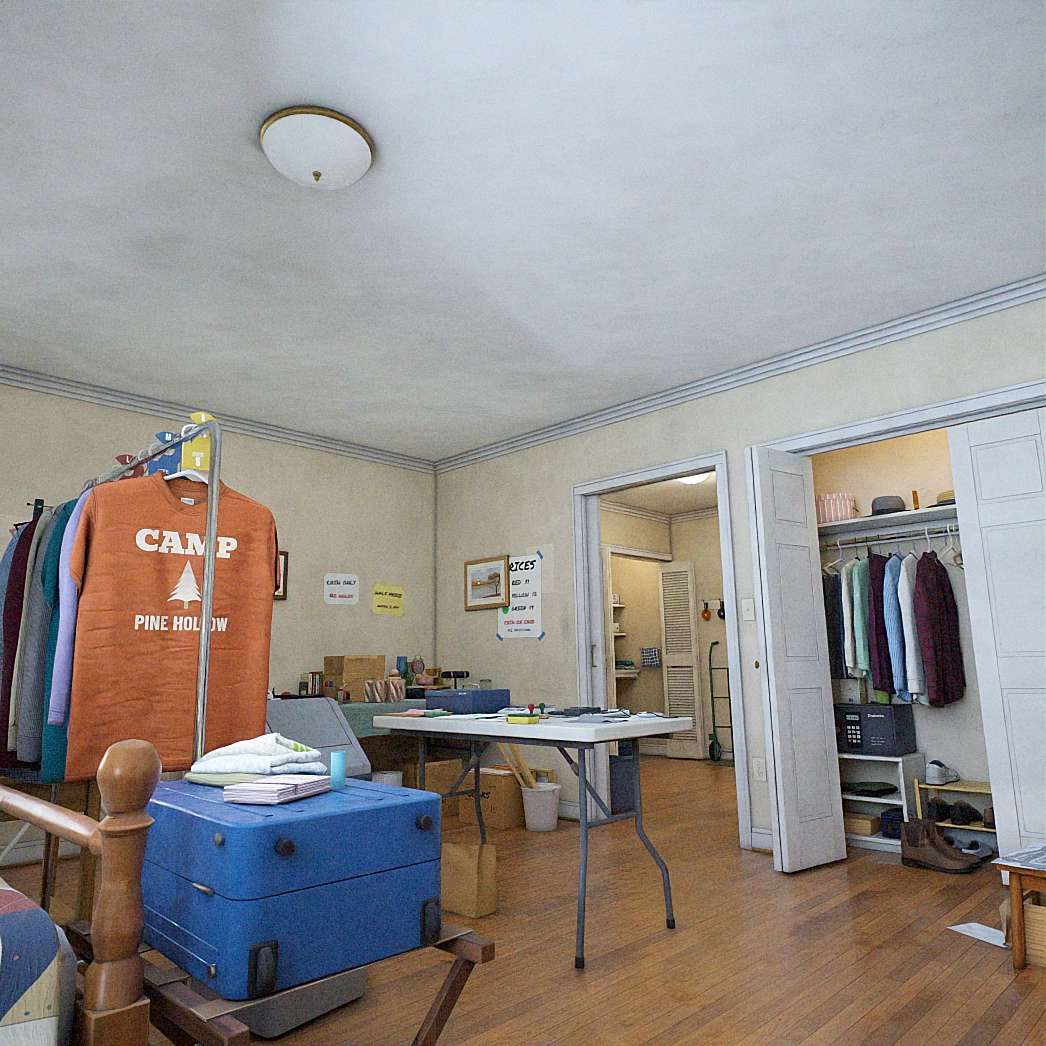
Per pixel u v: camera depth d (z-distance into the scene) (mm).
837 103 2281
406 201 2723
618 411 4899
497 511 5626
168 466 1989
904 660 3865
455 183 2627
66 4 1901
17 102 2223
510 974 2398
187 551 1819
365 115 2298
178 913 1172
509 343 3925
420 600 5905
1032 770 3202
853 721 4094
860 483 4537
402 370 4255
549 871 3605
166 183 2601
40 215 2770
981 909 2949
